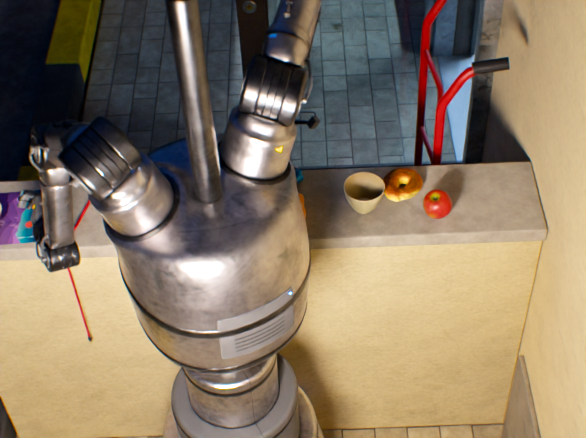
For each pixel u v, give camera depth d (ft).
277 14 6.167
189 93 5.467
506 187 8.178
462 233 7.863
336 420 9.954
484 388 9.587
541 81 7.928
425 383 9.503
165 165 6.328
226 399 7.309
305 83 5.970
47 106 12.981
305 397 8.447
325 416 9.896
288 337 6.685
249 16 9.904
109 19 14.911
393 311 8.675
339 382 9.462
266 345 6.519
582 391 7.043
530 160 8.425
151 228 6.009
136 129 13.238
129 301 8.499
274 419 7.638
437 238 7.890
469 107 10.381
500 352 9.156
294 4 6.158
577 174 6.965
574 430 7.303
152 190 5.863
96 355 9.063
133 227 5.961
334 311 8.658
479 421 10.022
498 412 9.906
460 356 9.190
